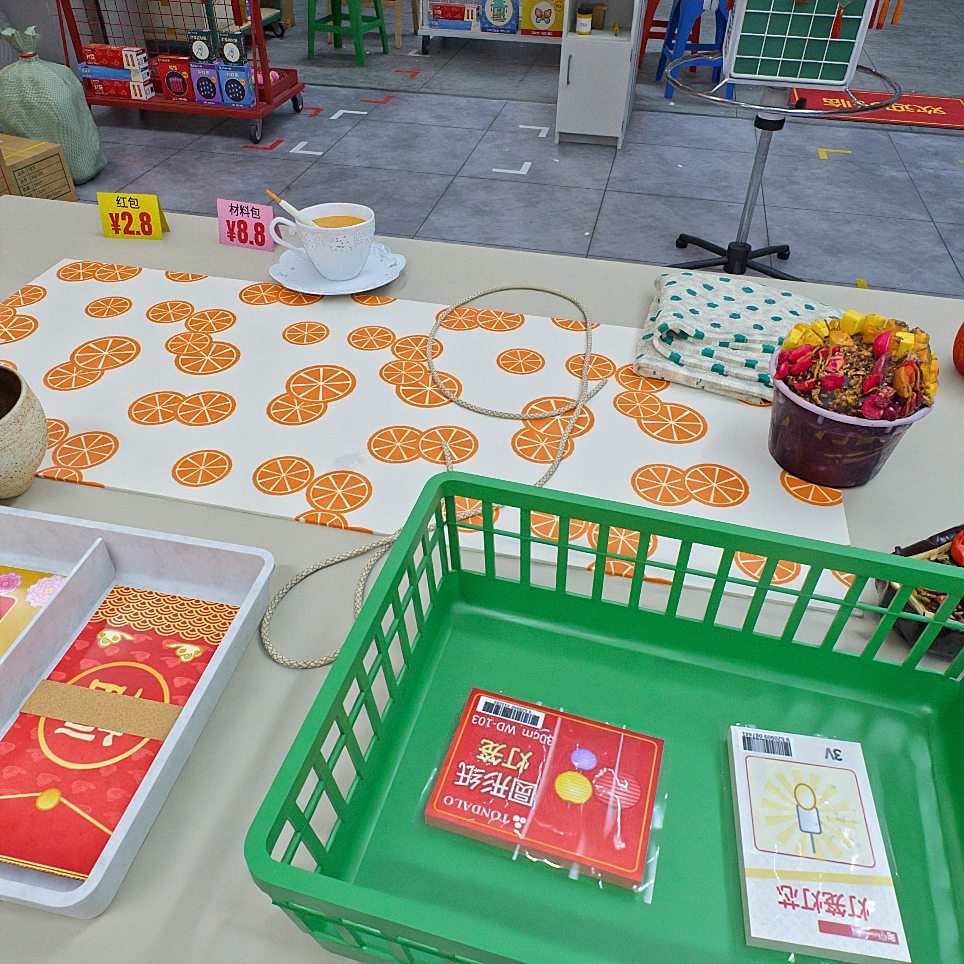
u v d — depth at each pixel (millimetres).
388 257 885
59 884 382
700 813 413
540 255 918
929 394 561
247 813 412
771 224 2893
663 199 3059
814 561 427
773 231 2846
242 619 457
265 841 301
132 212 922
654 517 439
